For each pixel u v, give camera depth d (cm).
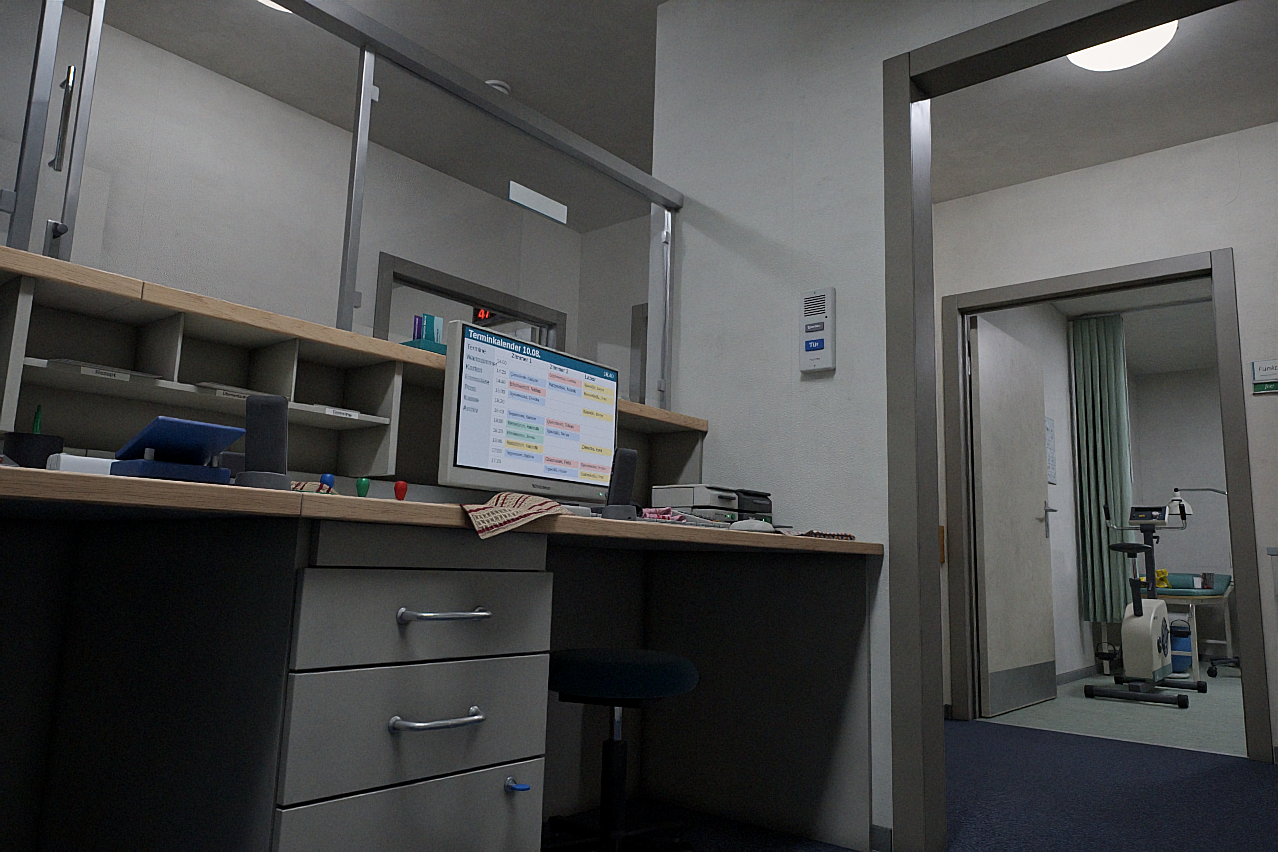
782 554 239.6
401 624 114.7
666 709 256.7
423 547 118.5
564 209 245.3
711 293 270.8
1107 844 227.1
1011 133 383.2
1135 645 508.9
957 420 433.2
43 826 143.2
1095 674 627.8
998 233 434.8
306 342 170.3
